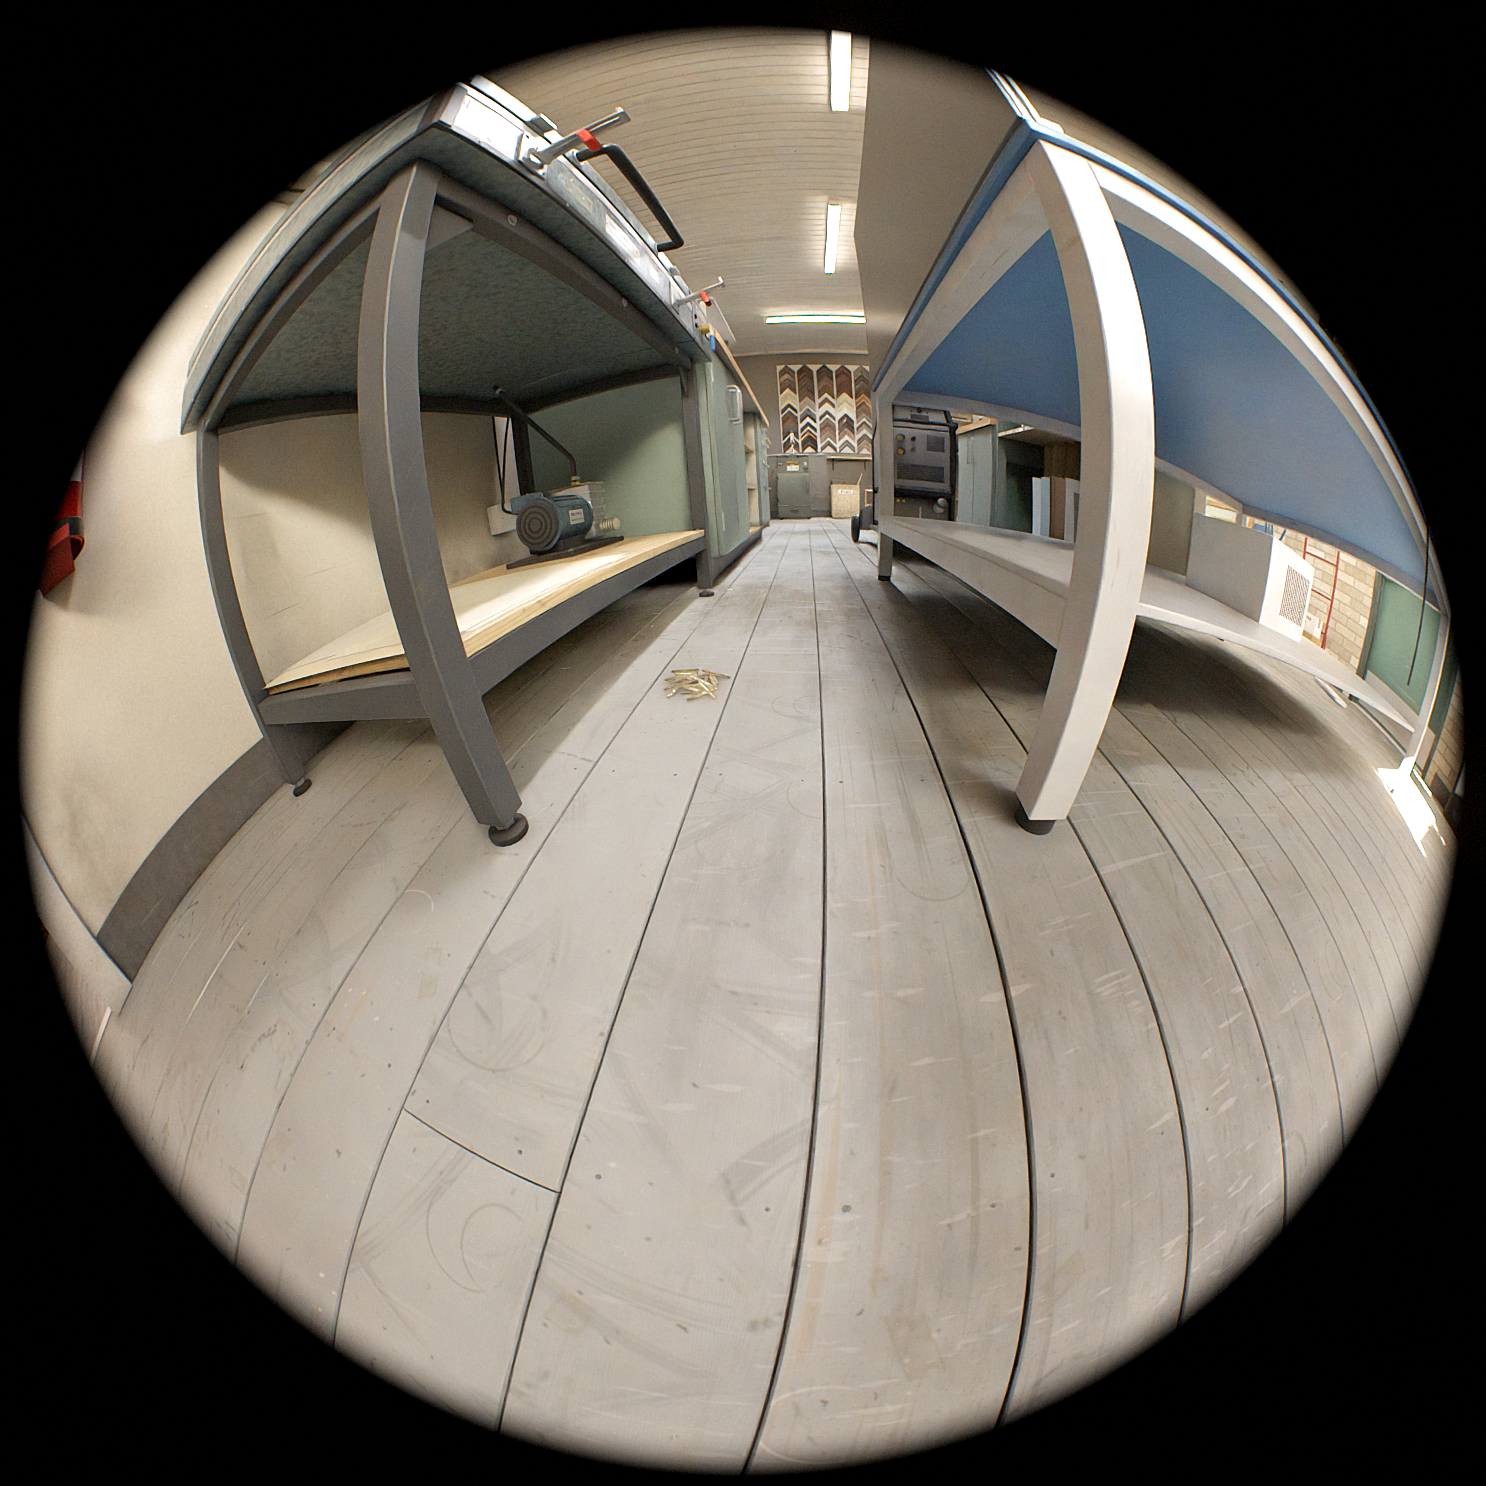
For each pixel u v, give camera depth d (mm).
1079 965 232
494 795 364
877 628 907
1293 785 298
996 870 328
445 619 285
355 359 286
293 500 426
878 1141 166
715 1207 139
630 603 1261
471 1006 242
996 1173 128
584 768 506
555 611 460
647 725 586
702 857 375
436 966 268
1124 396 135
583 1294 78
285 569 463
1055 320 306
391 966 259
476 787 352
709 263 1954
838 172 709
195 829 286
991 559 422
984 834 366
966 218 150
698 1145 173
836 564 1681
